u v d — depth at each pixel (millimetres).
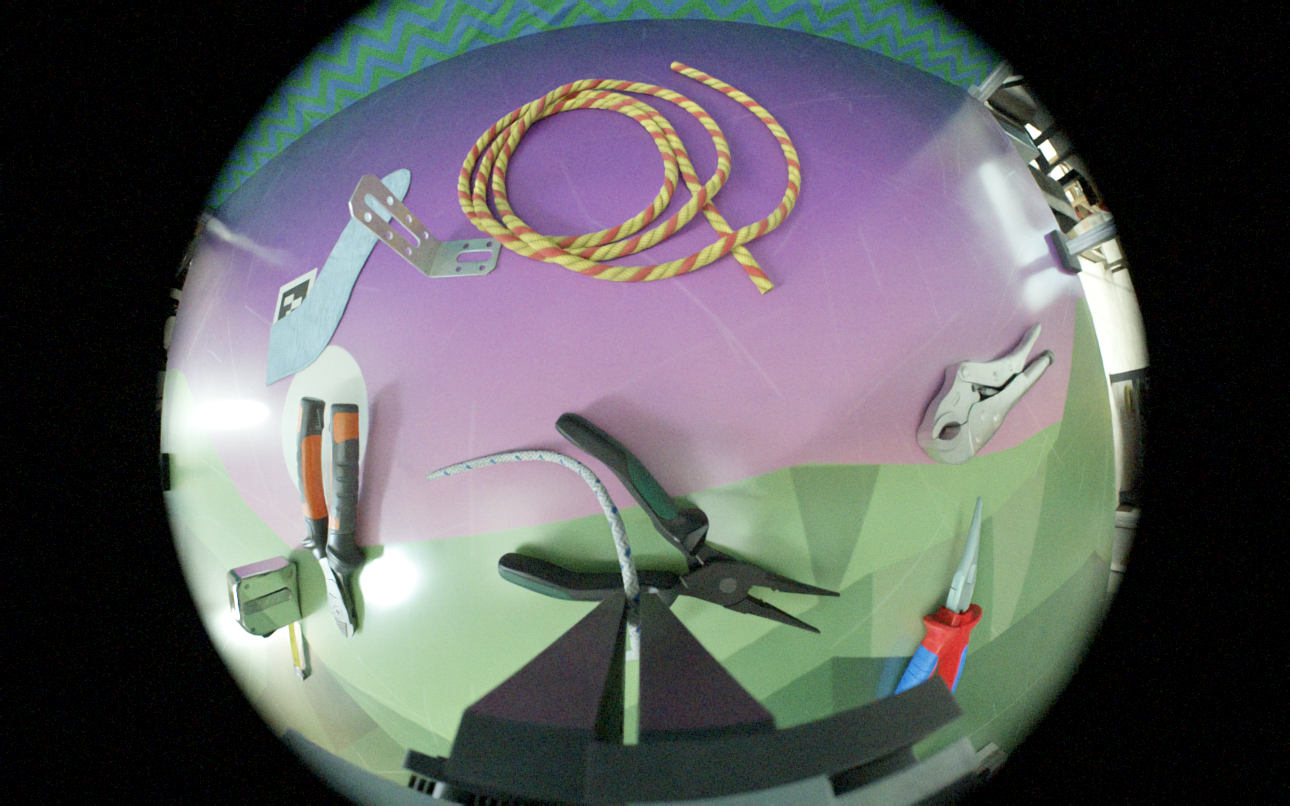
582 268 174
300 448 145
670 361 182
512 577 147
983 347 188
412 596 163
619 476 157
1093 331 199
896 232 197
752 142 203
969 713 151
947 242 198
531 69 214
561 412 178
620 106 196
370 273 187
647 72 213
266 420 173
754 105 199
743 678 162
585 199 193
